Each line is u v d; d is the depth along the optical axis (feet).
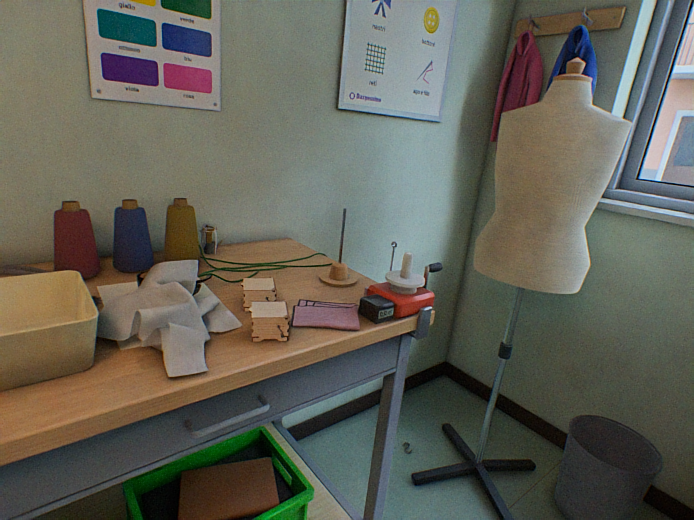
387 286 3.115
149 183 3.601
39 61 2.914
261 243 4.352
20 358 1.818
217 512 3.321
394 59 4.794
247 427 2.452
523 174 4.037
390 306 2.852
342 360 2.797
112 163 3.381
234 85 3.795
